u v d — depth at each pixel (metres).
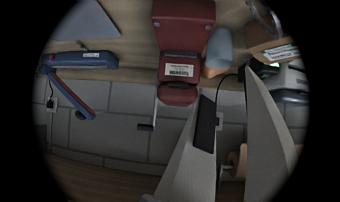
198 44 0.260
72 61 0.415
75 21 0.233
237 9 0.198
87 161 0.585
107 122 0.592
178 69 0.304
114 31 0.284
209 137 0.064
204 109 0.070
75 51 0.415
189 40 0.249
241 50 0.337
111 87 0.604
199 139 0.060
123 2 0.206
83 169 0.511
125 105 0.594
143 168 0.570
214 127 0.069
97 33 0.286
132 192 0.412
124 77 0.581
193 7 0.188
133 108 0.591
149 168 0.569
